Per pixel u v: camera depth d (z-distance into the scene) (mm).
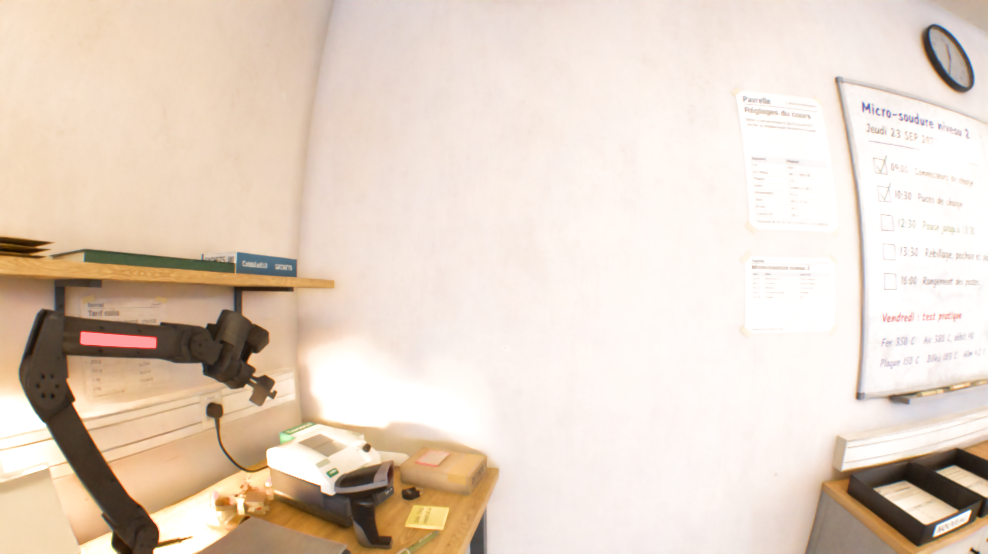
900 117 841
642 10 1003
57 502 272
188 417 672
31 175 340
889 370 841
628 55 1008
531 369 1028
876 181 862
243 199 907
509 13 1070
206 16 670
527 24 1059
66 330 292
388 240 1105
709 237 962
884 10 847
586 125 1023
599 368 1000
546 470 1013
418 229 1091
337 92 1157
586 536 987
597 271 1008
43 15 260
